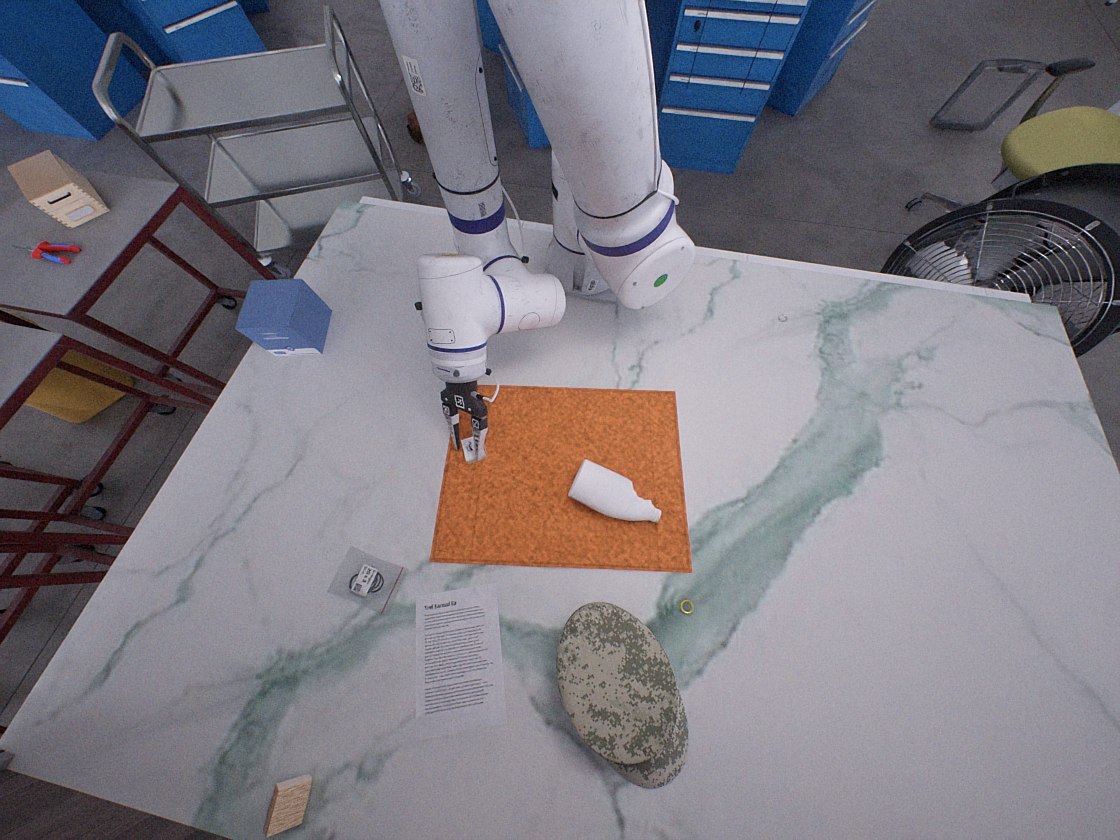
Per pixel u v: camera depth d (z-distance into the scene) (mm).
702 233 2161
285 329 742
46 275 1109
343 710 583
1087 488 705
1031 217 1278
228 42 2684
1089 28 2945
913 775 547
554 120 377
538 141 2437
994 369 804
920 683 589
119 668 608
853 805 535
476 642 615
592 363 820
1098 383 1762
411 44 378
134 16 2621
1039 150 1625
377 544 677
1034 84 2676
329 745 566
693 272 917
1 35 2095
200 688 596
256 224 1964
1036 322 849
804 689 587
